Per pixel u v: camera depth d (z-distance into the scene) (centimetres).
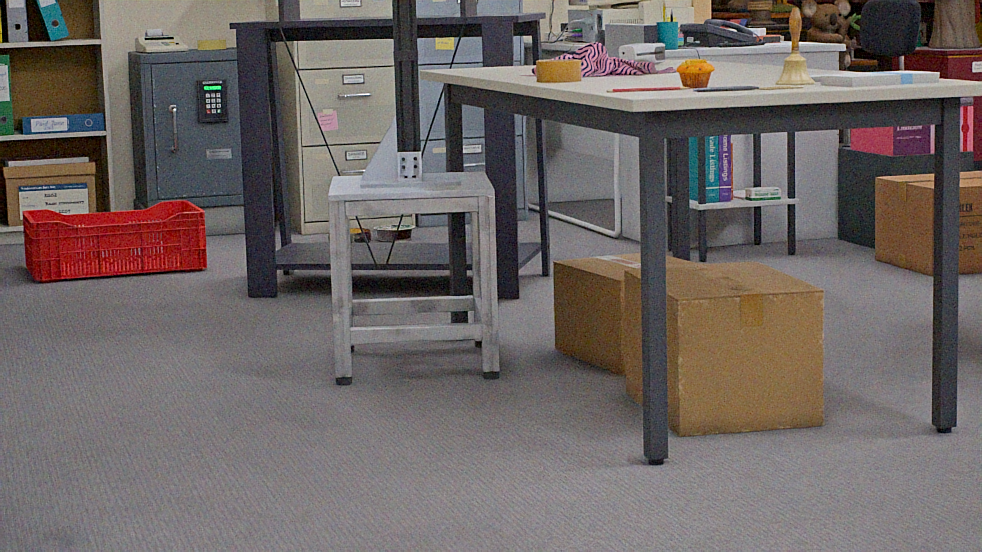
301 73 724.3
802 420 395.4
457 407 424.2
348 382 451.5
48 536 330.1
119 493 357.8
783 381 393.2
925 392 425.9
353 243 624.8
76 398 444.3
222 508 345.6
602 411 416.3
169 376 467.4
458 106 494.8
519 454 379.9
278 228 756.9
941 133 377.5
